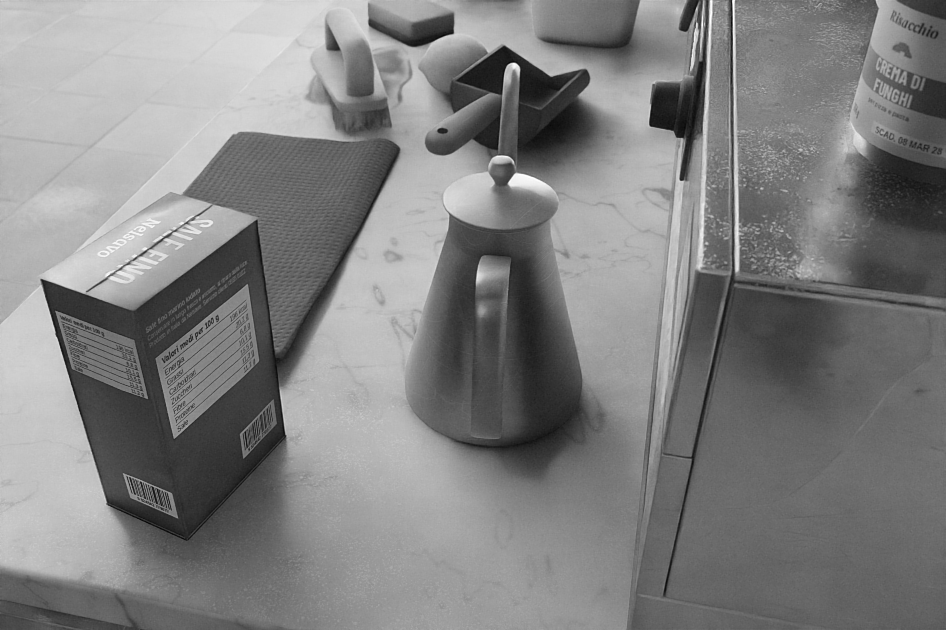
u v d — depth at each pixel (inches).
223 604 18.80
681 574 15.70
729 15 20.14
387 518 20.65
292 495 21.14
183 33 138.61
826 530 14.45
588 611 18.82
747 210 13.52
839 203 13.73
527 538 20.28
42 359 24.77
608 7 41.65
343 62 37.35
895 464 13.45
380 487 21.38
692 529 15.05
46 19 142.24
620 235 30.23
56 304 17.55
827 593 15.22
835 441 13.44
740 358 12.97
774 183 14.18
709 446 13.99
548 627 18.51
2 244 92.37
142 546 19.92
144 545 19.94
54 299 17.50
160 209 19.28
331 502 20.99
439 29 43.21
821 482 13.93
